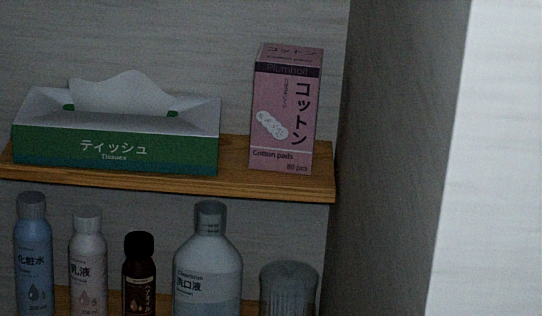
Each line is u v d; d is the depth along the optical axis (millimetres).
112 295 1259
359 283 856
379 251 742
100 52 1168
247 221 1252
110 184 1084
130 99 1126
